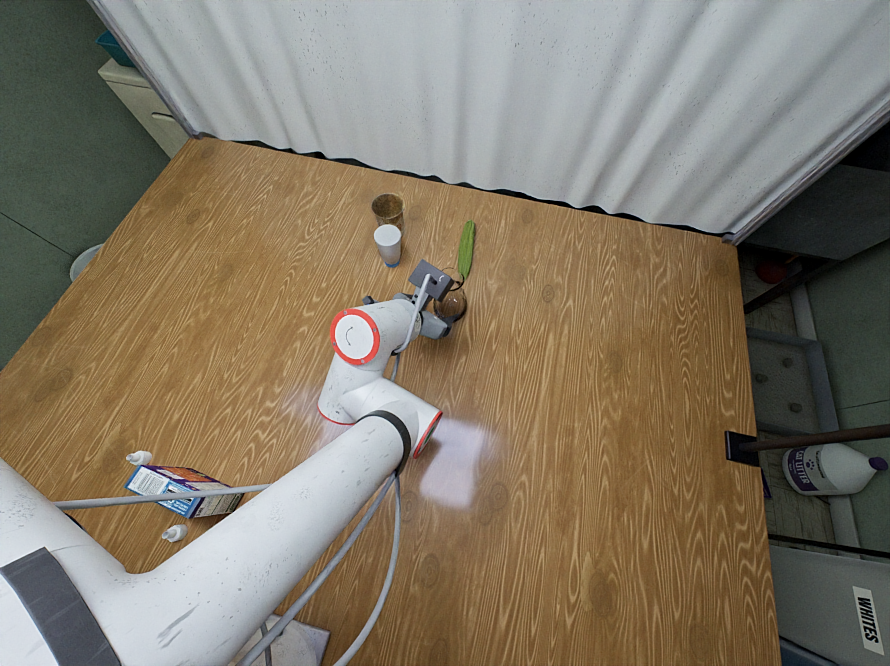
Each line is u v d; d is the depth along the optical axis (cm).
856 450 142.6
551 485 70.1
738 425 75.5
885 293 144.7
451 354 81.0
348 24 72.1
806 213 122.2
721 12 57.8
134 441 72.1
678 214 94.1
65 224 154.1
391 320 50.6
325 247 92.6
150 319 83.4
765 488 147.3
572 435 74.1
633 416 75.9
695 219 95.2
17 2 126.1
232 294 86.5
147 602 18.7
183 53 86.3
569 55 68.5
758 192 83.2
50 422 73.4
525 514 67.9
